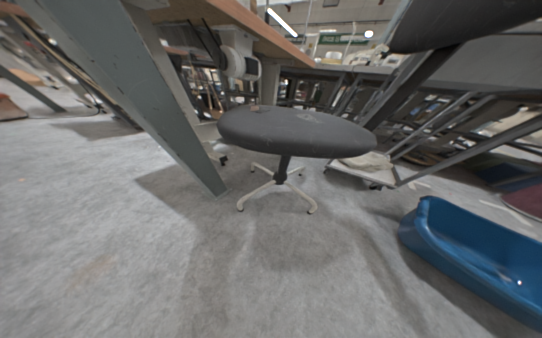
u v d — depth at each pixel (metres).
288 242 0.437
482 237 0.450
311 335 0.276
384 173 0.687
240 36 0.404
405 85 0.235
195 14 0.334
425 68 0.207
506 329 0.319
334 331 0.284
